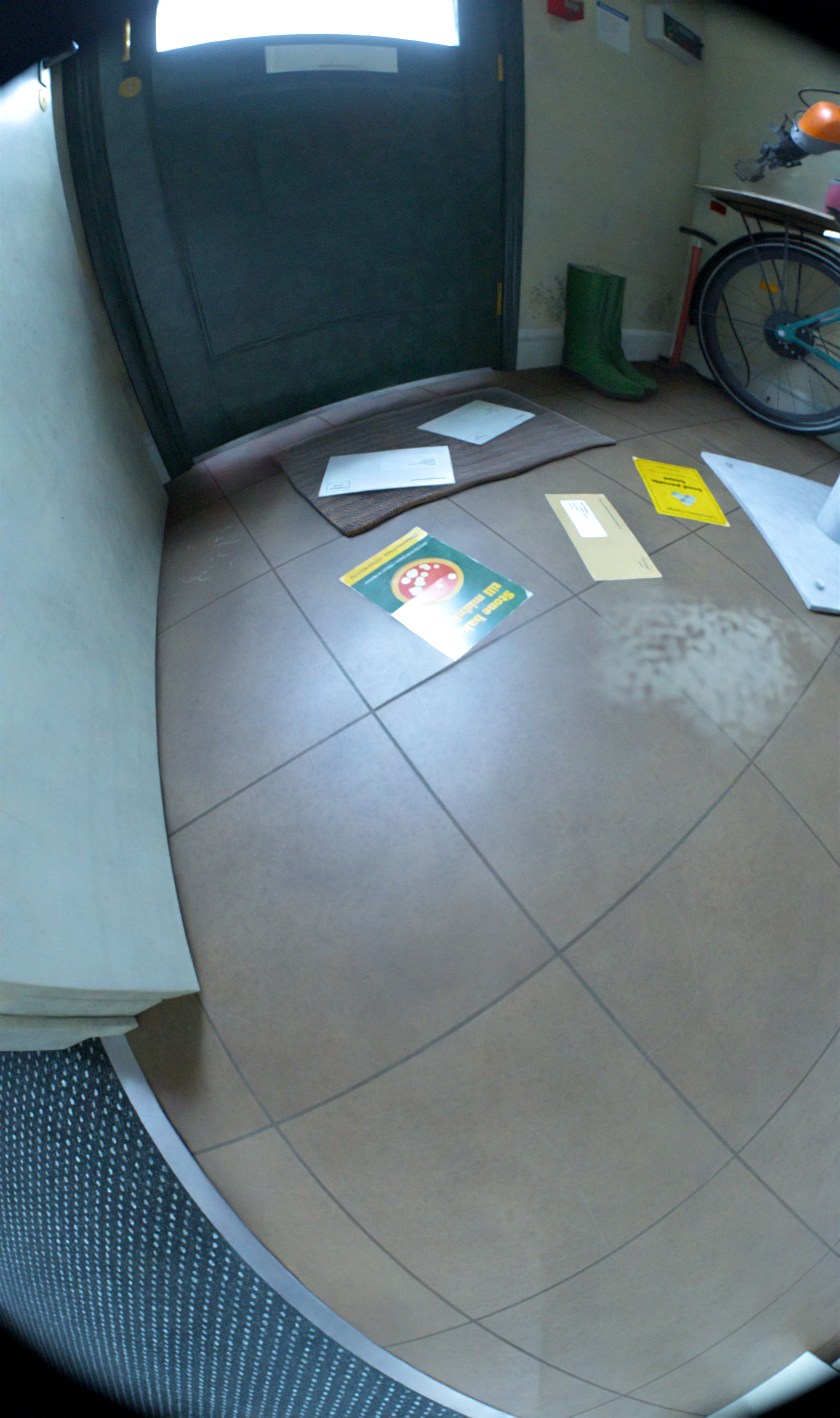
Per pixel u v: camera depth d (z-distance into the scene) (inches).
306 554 23.95
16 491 9.10
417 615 21.00
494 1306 5.42
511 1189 8.76
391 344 33.85
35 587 10.21
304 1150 9.52
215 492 29.05
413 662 19.63
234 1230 6.98
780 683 18.73
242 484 29.28
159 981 10.24
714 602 21.61
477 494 26.72
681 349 46.41
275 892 14.52
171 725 18.22
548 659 19.58
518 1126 10.14
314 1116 10.29
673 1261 5.76
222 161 11.29
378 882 14.76
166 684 19.45
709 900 13.83
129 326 18.92
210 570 23.81
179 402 27.08
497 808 16.11
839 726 17.34
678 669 19.20
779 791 15.84
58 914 7.45
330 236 21.84
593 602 21.44
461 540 24.10
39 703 9.55
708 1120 9.36
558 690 18.72
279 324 26.82
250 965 13.08
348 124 12.15
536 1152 9.54
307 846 15.44
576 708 18.24
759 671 19.15
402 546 23.77
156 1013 11.76
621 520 25.32
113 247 12.73
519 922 13.94
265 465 30.71
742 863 14.42
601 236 30.61
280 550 24.32
